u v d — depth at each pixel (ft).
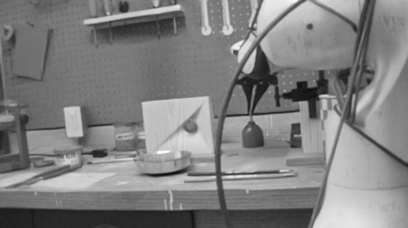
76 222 3.099
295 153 3.236
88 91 5.059
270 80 3.809
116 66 4.930
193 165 3.461
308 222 2.678
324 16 1.392
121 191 2.771
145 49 4.813
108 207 2.809
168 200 2.686
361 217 1.379
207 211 2.856
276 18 1.154
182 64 4.793
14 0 5.244
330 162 1.294
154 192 2.707
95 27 4.827
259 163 3.282
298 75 4.461
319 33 1.413
